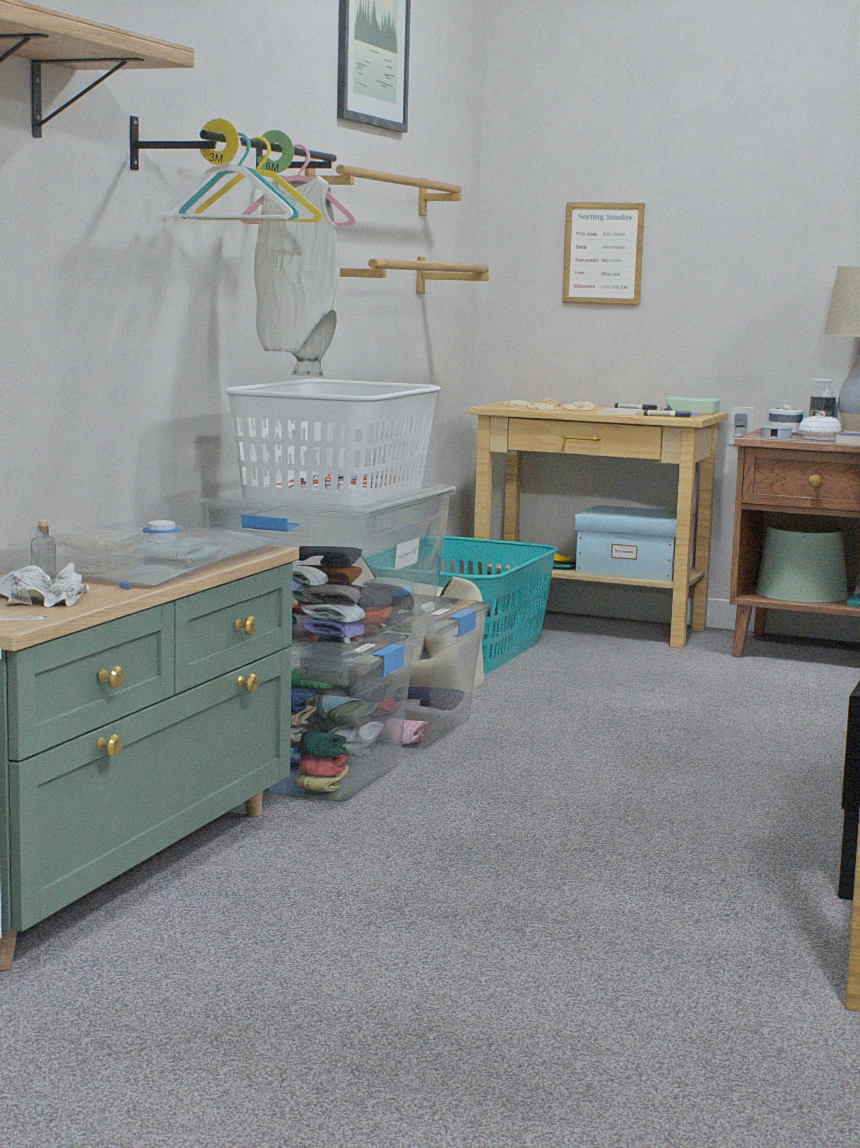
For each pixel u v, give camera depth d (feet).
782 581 15.440
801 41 15.691
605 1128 6.774
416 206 15.554
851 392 15.273
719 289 16.322
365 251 14.574
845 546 16.151
